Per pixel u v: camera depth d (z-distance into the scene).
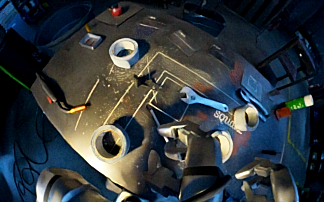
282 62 0.930
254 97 0.400
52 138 0.898
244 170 0.145
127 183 0.257
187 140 0.132
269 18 1.411
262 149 0.334
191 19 1.466
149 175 0.106
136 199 0.306
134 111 0.324
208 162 0.076
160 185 0.089
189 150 0.098
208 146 0.092
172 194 0.090
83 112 0.300
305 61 0.606
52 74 0.319
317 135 1.327
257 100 0.400
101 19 0.421
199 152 0.089
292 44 0.679
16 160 0.599
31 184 0.583
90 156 0.265
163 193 0.089
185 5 1.393
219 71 0.410
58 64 0.334
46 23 0.512
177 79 0.373
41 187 0.052
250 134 0.347
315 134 1.335
